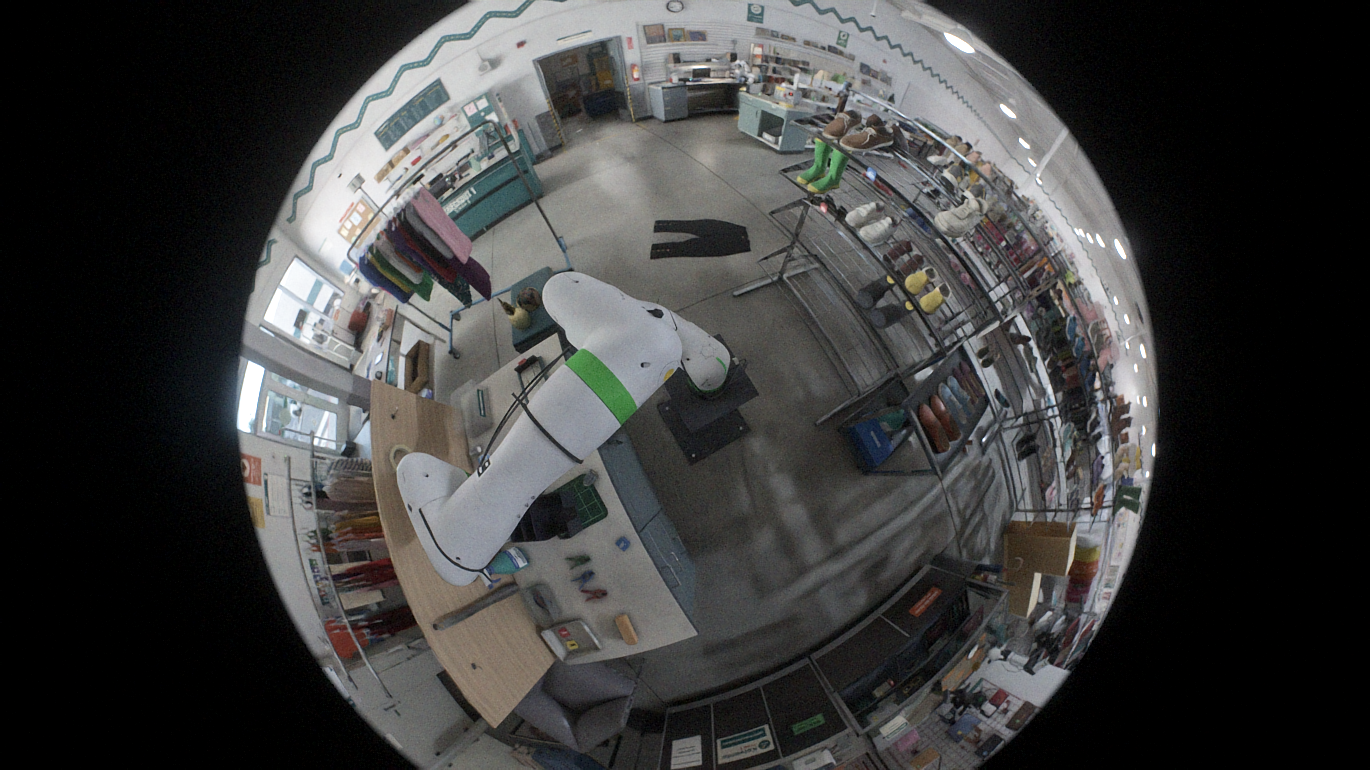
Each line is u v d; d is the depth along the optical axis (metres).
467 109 1.126
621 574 0.753
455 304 2.117
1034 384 0.950
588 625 0.693
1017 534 1.136
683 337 0.727
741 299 1.986
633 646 0.674
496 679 0.325
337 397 0.479
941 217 0.445
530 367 0.927
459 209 1.844
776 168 2.586
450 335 1.822
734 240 2.150
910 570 1.409
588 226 2.278
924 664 0.713
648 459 1.693
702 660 1.308
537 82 1.510
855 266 2.106
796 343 1.887
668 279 2.045
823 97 1.869
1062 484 1.304
